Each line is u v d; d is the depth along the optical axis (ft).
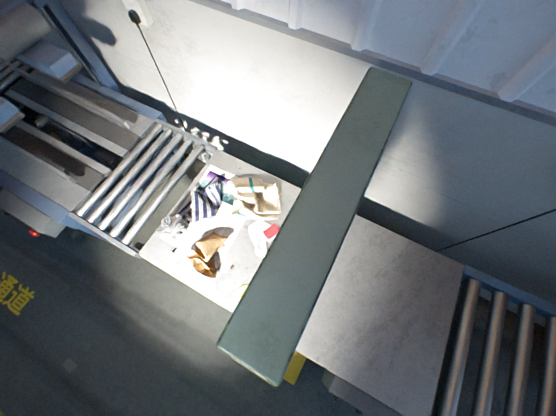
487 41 1.864
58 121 4.474
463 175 2.889
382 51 2.267
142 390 4.530
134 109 4.591
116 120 4.200
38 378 4.588
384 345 3.075
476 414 2.834
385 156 3.238
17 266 5.407
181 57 3.567
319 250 1.266
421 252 3.547
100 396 4.488
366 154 1.502
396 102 1.671
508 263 3.847
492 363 3.008
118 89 5.043
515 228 3.181
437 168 2.987
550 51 1.705
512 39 1.790
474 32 1.857
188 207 3.781
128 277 5.334
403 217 4.187
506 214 3.062
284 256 1.253
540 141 2.199
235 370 4.668
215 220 3.722
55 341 4.835
